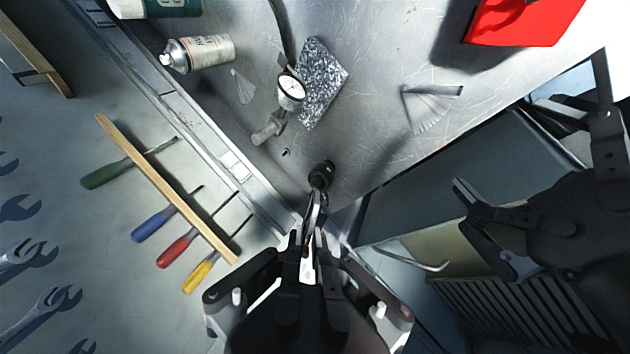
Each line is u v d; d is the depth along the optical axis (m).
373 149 0.415
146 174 0.392
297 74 0.335
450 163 0.486
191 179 0.490
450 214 0.374
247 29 0.414
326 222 0.715
